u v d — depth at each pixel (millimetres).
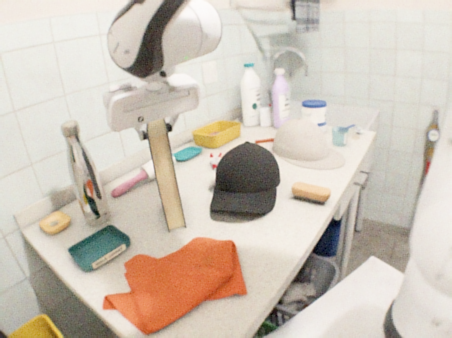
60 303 800
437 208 173
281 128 933
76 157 596
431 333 256
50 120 708
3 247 641
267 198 664
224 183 684
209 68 1179
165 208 603
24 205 682
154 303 424
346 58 1564
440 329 247
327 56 1627
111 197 795
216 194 698
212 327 392
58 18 658
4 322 645
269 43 1555
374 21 1378
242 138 1133
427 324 257
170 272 481
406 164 1586
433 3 1149
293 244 544
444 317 240
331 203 656
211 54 1188
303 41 1675
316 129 876
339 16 1481
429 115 1397
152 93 533
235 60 1330
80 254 565
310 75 1744
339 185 727
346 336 443
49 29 646
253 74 1203
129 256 557
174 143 1096
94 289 475
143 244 590
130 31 324
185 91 582
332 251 1663
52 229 657
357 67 1547
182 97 584
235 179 662
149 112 557
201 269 466
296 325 483
